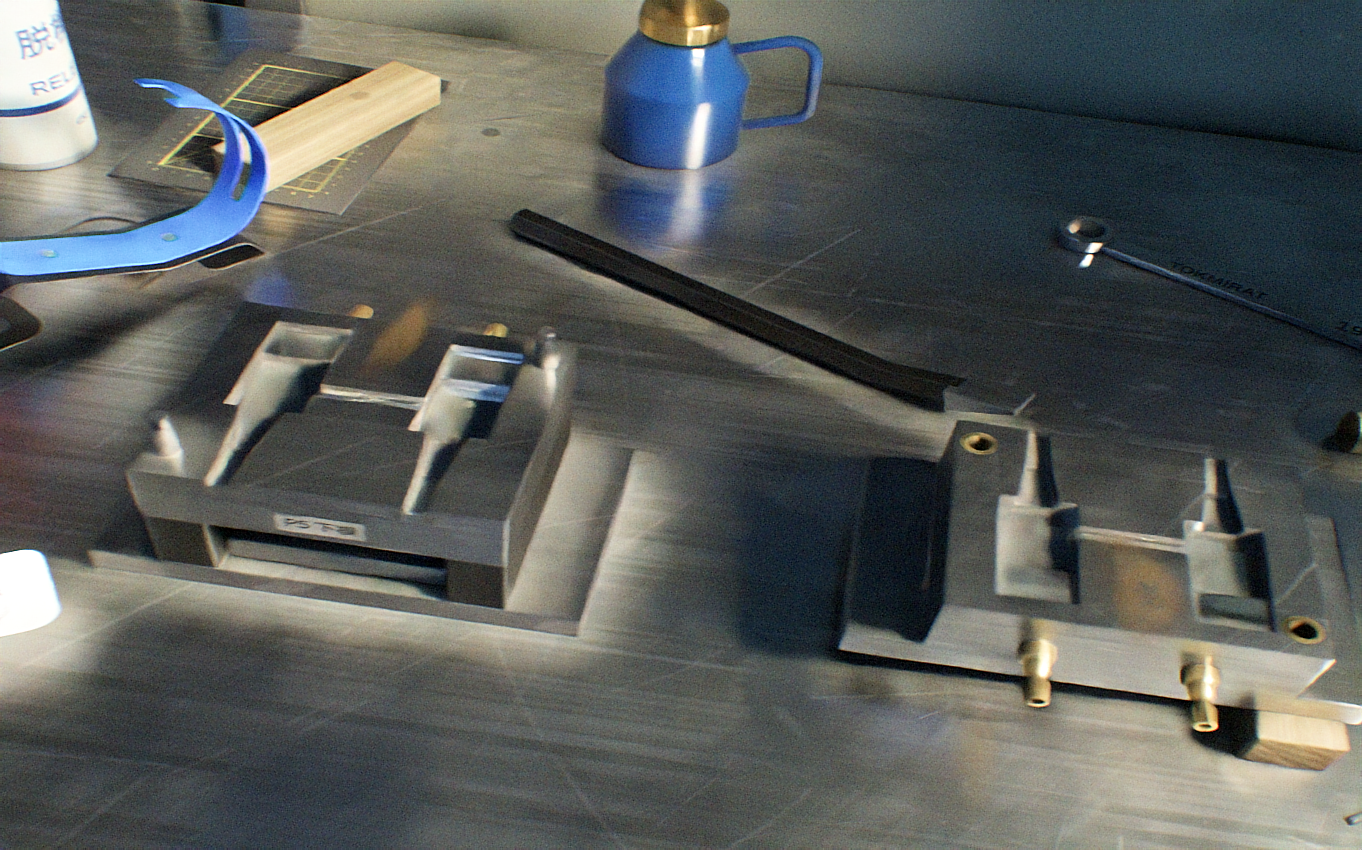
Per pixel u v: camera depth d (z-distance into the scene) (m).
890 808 0.561
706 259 0.820
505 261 0.804
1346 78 0.941
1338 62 0.932
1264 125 0.980
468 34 1.010
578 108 0.932
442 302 0.773
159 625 0.599
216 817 0.536
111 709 0.567
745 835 0.547
